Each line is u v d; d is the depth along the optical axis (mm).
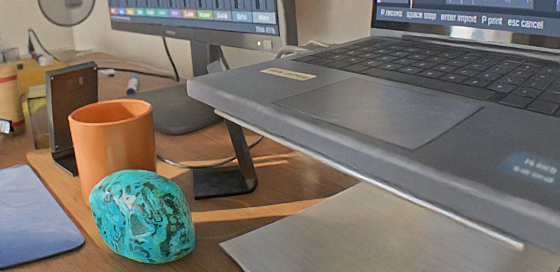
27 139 696
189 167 508
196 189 446
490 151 132
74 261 352
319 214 345
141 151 423
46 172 557
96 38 1580
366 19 537
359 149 179
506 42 250
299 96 263
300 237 319
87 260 352
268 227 346
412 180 147
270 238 329
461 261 217
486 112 168
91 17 1592
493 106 171
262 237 333
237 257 313
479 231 114
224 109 304
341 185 395
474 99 188
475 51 275
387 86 246
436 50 303
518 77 194
